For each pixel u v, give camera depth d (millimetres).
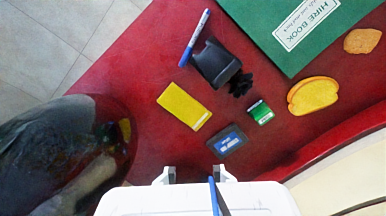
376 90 535
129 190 229
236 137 559
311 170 538
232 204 206
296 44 471
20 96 1419
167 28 475
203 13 465
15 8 1242
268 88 529
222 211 188
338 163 481
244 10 445
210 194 206
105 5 1225
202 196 216
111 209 207
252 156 603
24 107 1447
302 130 574
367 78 524
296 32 462
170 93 513
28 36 1288
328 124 568
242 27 457
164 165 611
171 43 487
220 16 467
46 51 1316
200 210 201
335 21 457
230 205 205
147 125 563
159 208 205
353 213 403
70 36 1285
